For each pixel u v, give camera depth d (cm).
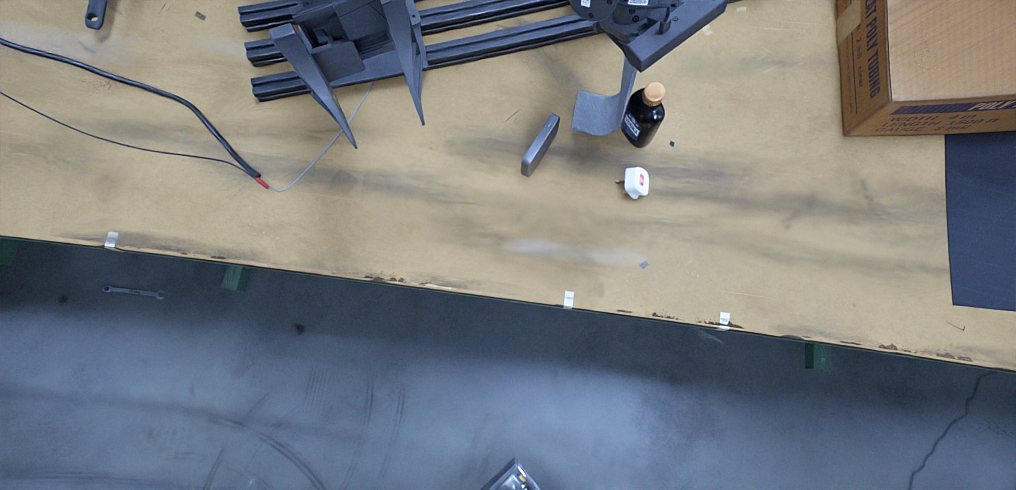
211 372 179.4
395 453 173.5
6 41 103.6
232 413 176.7
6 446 176.2
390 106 102.1
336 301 183.6
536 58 103.8
